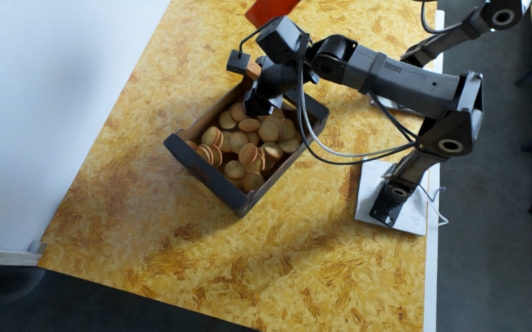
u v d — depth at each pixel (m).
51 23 0.713
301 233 0.821
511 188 1.680
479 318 1.429
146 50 1.090
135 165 0.908
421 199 0.838
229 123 0.938
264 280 0.775
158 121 0.969
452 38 0.740
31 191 0.761
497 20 0.642
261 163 0.838
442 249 1.554
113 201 0.864
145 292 0.767
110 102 0.977
